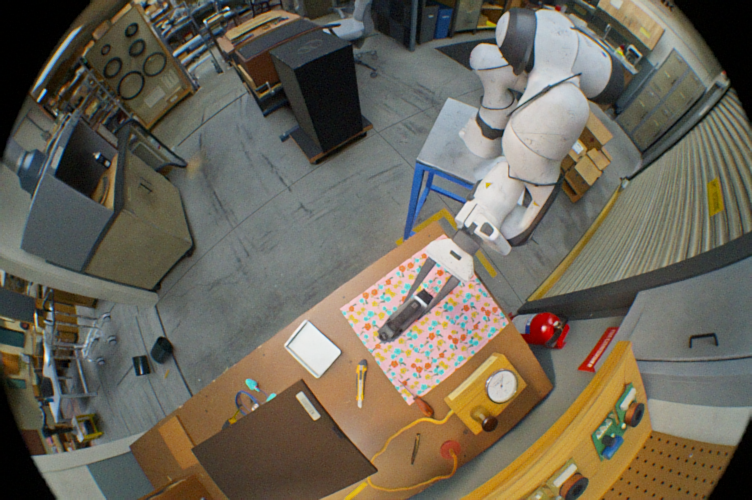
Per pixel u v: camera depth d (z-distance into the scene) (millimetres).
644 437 193
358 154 1794
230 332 1535
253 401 645
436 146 770
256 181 1778
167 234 1303
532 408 658
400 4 1543
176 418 606
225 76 2214
